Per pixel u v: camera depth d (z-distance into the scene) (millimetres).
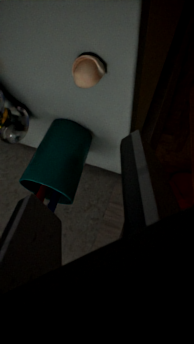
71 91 277
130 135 98
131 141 93
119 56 215
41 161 309
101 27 197
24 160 460
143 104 358
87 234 409
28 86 297
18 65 270
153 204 60
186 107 1540
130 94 250
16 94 321
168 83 489
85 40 213
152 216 58
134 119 313
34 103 325
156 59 346
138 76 246
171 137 1851
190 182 2176
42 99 310
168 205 74
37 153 320
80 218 419
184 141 1841
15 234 95
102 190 432
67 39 218
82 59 225
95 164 426
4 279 82
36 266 96
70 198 315
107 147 360
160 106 474
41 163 308
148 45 249
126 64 220
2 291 79
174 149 1973
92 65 221
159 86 488
